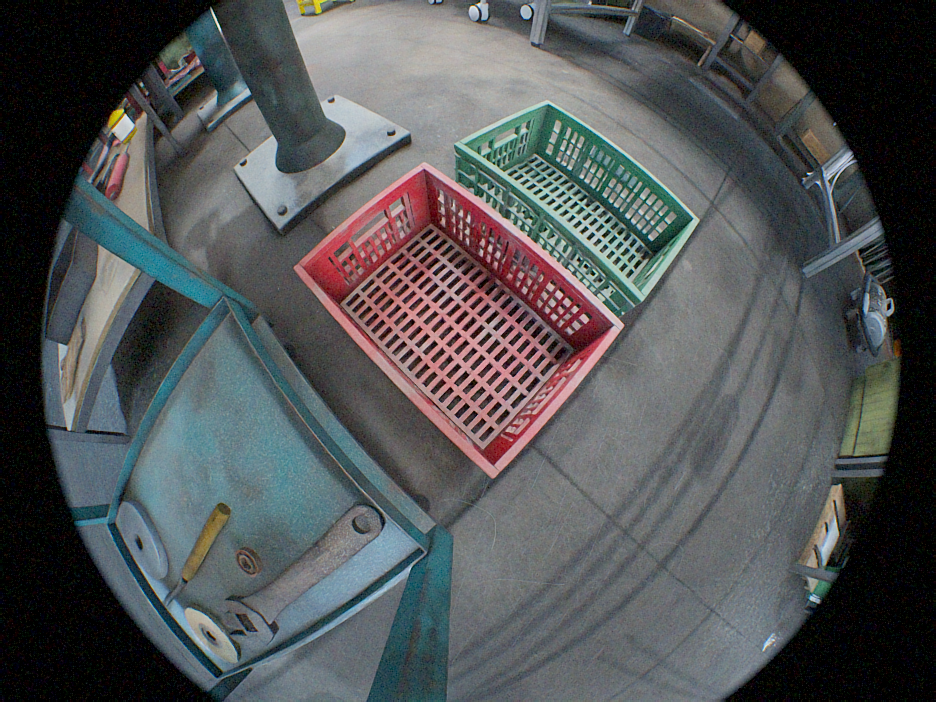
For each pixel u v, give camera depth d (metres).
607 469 0.495
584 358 0.388
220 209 0.589
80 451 0.399
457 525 0.470
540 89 0.705
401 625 0.145
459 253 0.561
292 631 0.241
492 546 0.463
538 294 0.480
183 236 0.572
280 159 0.549
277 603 0.238
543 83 0.716
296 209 0.549
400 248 0.557
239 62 0.256
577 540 0.467
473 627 0.424
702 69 0.956
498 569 0.454
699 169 0.673
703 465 0.497
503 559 0.458
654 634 0.408
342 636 0.402
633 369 0.534
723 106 0.840
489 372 0.512
